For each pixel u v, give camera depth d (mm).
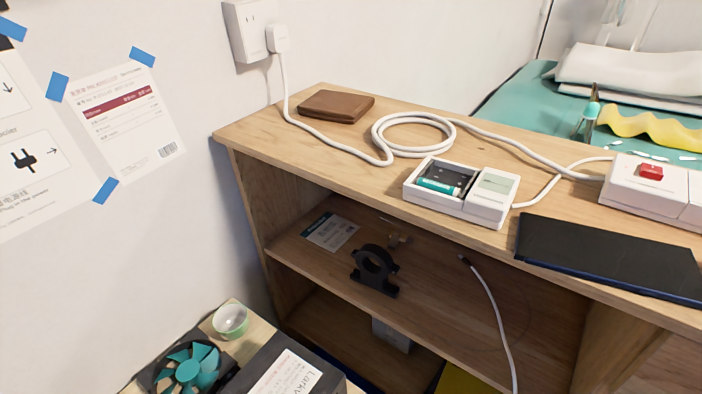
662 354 314
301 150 517
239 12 518
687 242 356
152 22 458
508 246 357
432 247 745
